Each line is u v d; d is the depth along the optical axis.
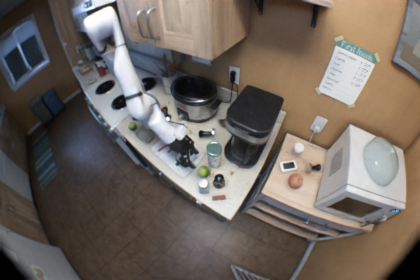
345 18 0.395
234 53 0.833
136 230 1.046
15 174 0.779
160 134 0.545
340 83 0.540
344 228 0.407
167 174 0.693
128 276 0.623
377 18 0.292
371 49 0.371
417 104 0.242
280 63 0.699
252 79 0.858
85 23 0.336
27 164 1.300
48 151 1.621
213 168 0.709
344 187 0.364
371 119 0.486
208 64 0.993
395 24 0.237
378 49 0.346
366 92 0.463
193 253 0.907
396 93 0.339
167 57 1.210
